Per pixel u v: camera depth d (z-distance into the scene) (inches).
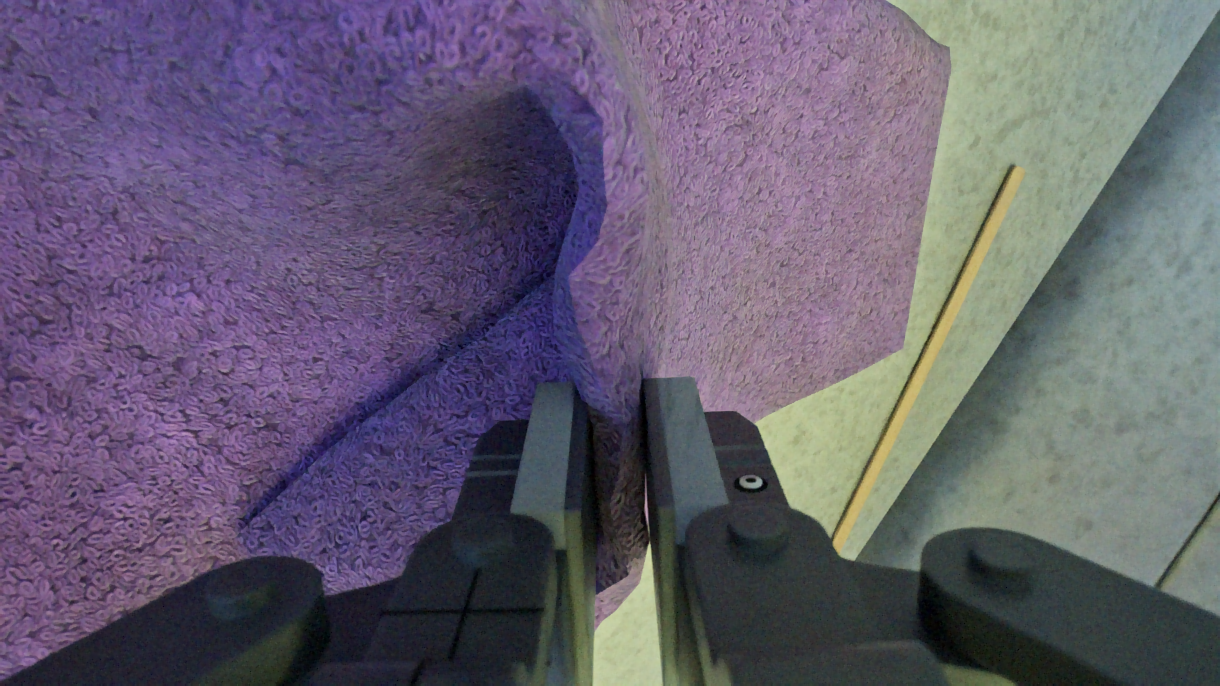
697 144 6.02
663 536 3.14
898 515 11.91
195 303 4.73
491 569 2.70
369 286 5.01
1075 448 10.72
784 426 8.79
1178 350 10.33
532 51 3.04
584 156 3.40
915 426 10.37
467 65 3.09
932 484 11.75
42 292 4.30
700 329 6.63
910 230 8.31
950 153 8.41
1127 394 10.54
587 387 4.01
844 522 10.24
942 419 10.69
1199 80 11.24
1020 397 11.38
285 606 2.55
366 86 3.19
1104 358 10.85
